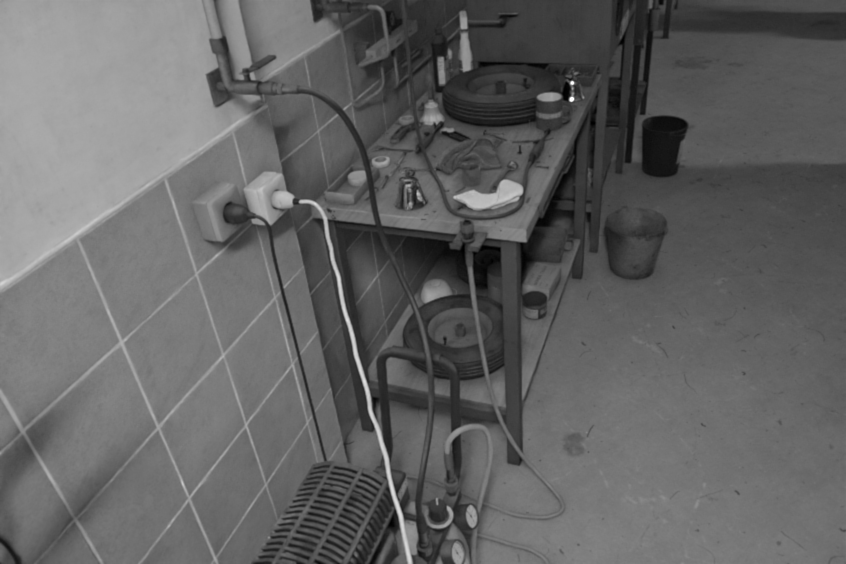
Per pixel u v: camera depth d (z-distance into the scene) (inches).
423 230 68.13
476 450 86.45
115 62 42.10
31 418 39.49
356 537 43.95
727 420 86.89
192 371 52.42
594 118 147.43
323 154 74.54
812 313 102.48
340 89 76.16
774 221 124.37
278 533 44.63
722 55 201.03
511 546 74.49
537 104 81.13
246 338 58.56
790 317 102.17
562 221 130.91
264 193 54.96
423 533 51.35
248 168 55.67
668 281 112.21
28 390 39.04
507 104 82.22
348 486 46.65
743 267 113.58
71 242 40.51
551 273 99.40
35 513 40.58
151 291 47.17
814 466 80.01
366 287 89.44
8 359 37.58
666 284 111.58
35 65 37.10
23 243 37.84
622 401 91.16
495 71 91.73
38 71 37.31
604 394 92.51
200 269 51.81
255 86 49.27
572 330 104.11
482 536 75.80
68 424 42.00
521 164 75.30
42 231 38.86
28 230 38.02
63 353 40.97
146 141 45.33
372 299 91.75
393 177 75.42
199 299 52.07
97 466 44.65
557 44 103.37
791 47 201.56
